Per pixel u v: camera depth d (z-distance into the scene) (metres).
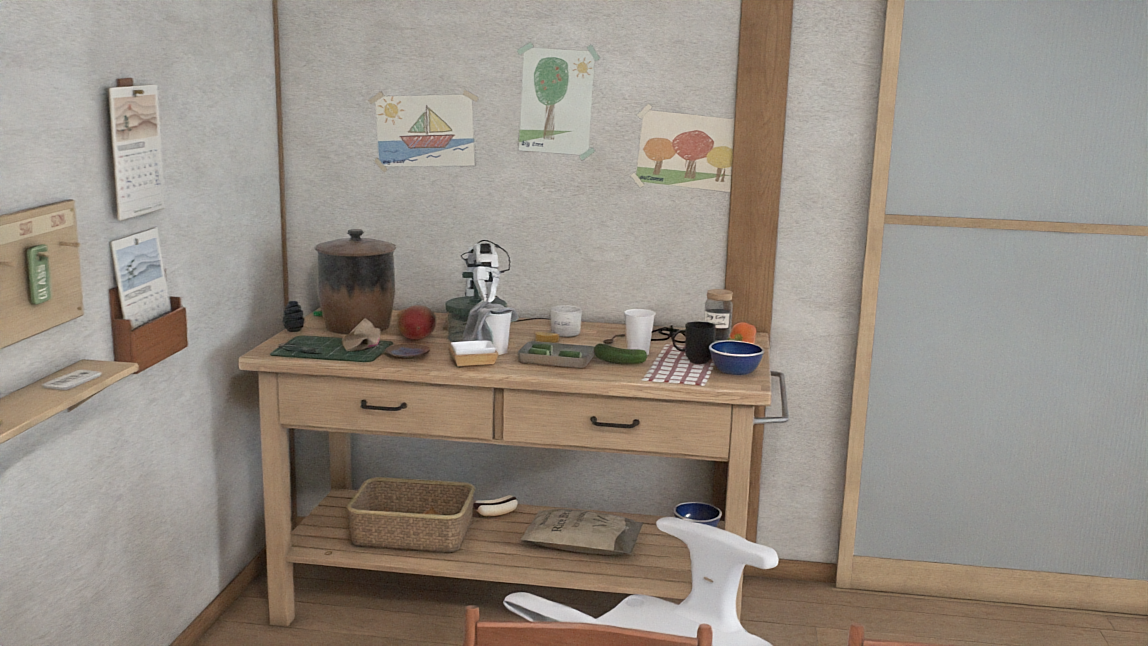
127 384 2.828
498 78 3.505
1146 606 3.557
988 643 3.378
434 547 3.358
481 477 3.837
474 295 3.357
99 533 2.742
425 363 3.135
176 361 3.071
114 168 2.710
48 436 2.511
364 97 3.583
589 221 3.570
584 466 3.771
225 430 3.397
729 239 3.505
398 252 3.690
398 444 3.854
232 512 3.480
